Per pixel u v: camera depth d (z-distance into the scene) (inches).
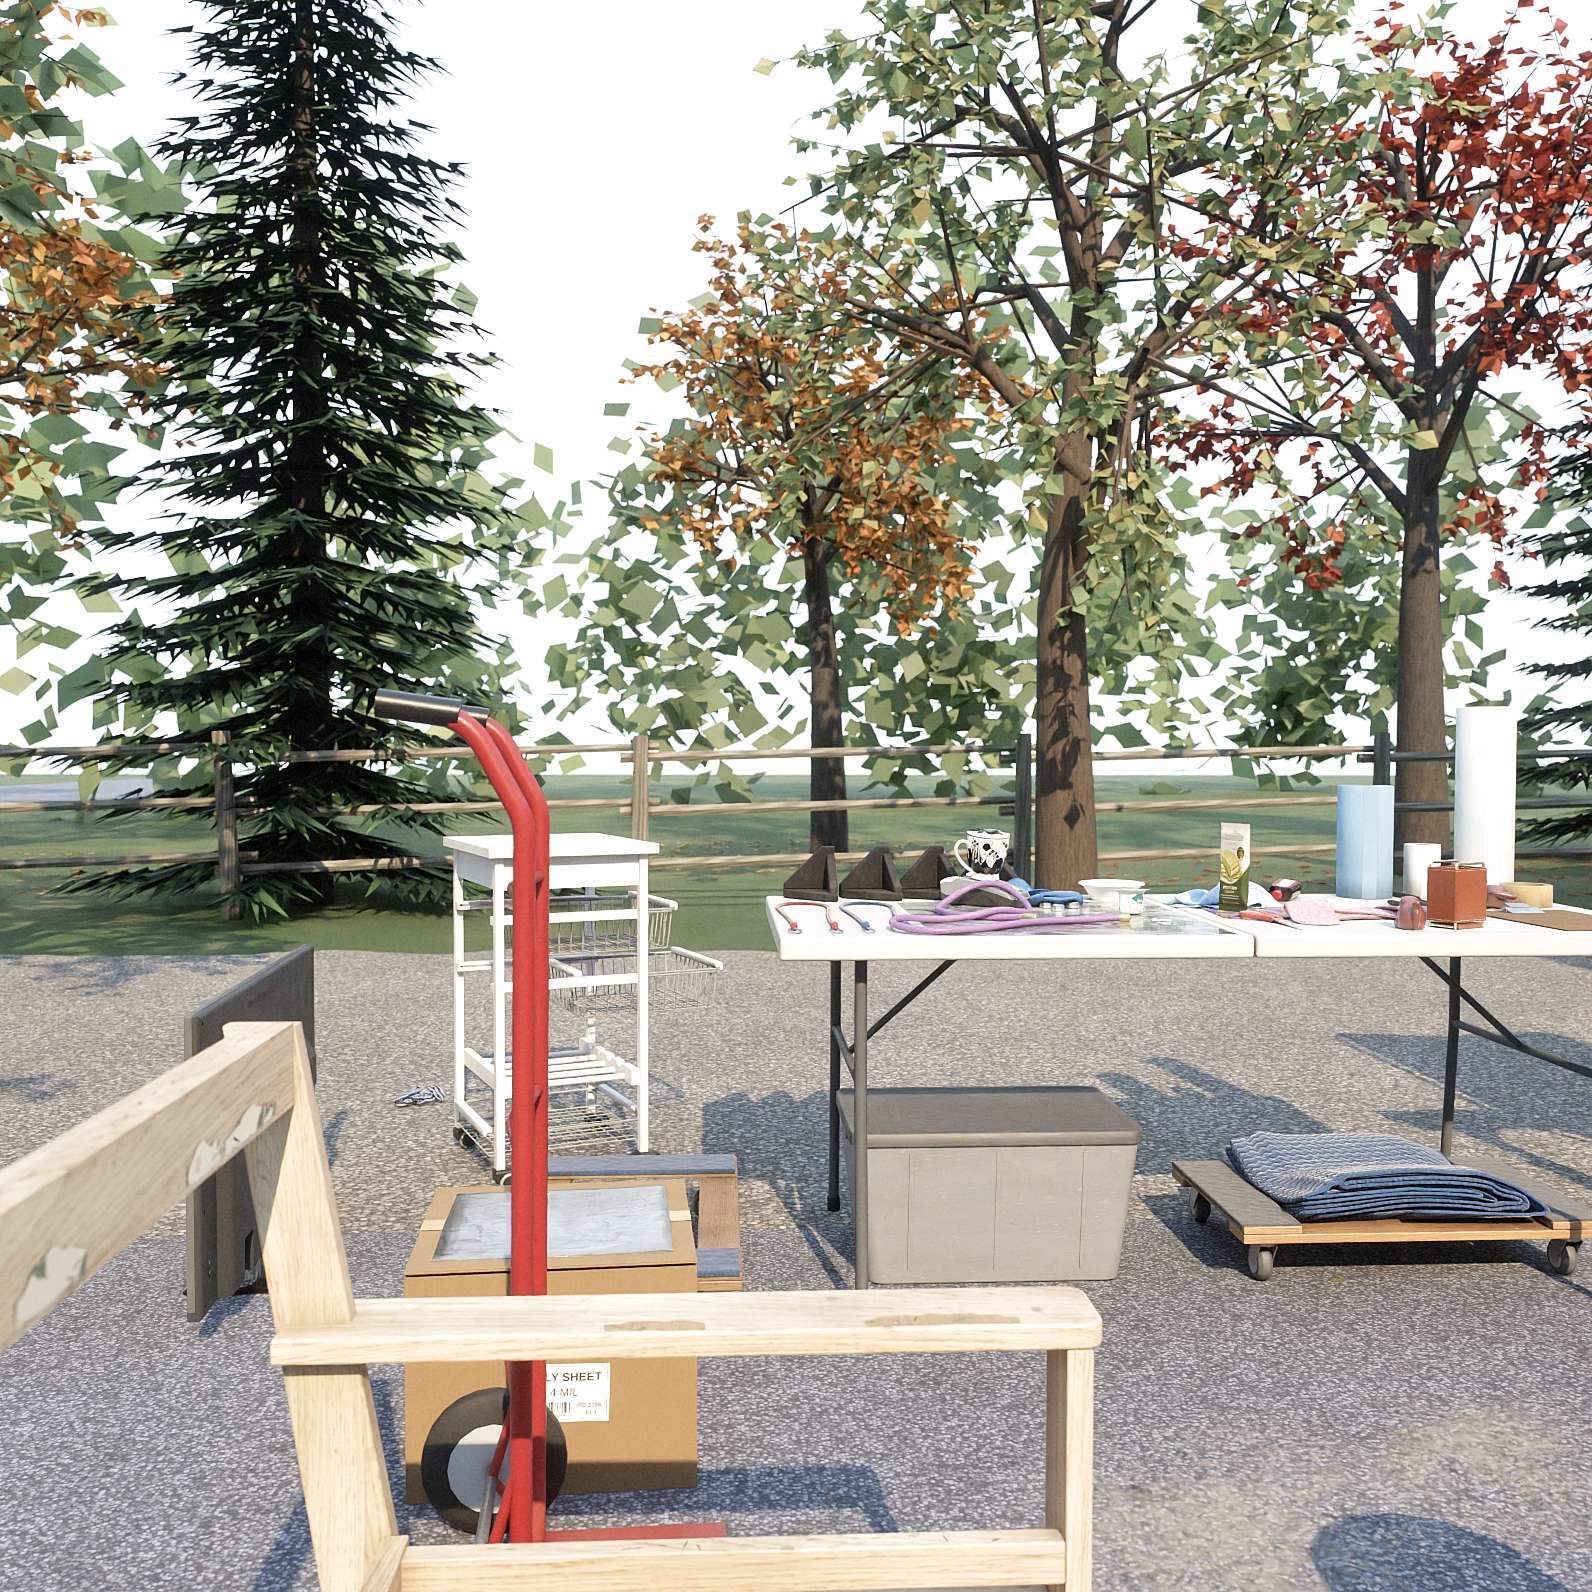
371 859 370.84
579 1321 52.71
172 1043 209.69
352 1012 234.39
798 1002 244.33
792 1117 168.39
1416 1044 210.57
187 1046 101.10
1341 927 112.05
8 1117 167.75
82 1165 34.64
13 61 148.38
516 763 75.49
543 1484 77.09
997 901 124.05
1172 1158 151.85
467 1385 82.14
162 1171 39.66
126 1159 37.23
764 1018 229.85
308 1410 52.55
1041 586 347.86
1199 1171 128.65
